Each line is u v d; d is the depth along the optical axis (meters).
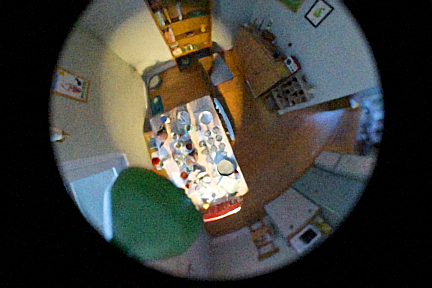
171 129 0.929
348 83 0.412
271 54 1.054
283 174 1.546
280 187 1.478
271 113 1.806
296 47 0.866
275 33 1.048
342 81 0.473
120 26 0.596
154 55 1.396
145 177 0.157
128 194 0.108
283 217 0.899
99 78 0.587
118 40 0.738
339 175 0.781
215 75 1.280
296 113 1.846
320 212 0.567
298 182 1.430
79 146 0.274
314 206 0.707
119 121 0.820
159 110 1.695
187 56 1.799
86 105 0.411
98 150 0.438
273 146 1.669
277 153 1.641
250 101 1.831
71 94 0.260
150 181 0.154
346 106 1.334
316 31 0.506
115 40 0.706
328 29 0.376
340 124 1.840
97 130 0.489
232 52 1.932
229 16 1.177
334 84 0.577
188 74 1.888
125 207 0.086
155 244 0.061
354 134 1.047
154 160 0.577
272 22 0.966
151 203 0.115
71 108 0.259
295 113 1.844
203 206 0.724
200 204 0.769
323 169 1.250
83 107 0.377
